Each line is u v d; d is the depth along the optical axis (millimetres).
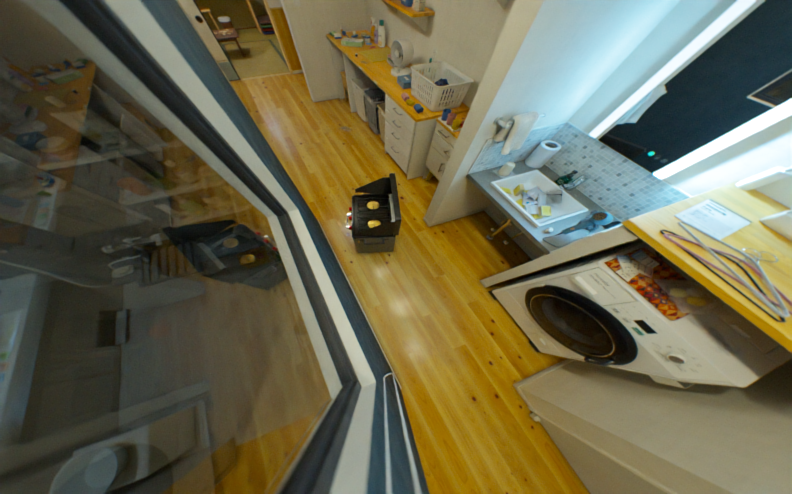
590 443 1055
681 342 824
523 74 881
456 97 1782
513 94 962
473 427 1440
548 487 1306
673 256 709
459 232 2210
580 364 1514
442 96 1788
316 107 3298
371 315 1788
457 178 1500
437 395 1525
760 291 642
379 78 2125
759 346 807
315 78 3079
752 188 838
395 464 411
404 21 2108
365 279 1942
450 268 2010
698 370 808
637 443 818
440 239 2165
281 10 3062
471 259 2060
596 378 1295
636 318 913
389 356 1641
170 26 448
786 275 671
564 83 1006
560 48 828
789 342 583
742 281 646
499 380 1576
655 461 768
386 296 1869
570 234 1243
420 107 1784
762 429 713
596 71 1004
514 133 1088
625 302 928
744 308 625
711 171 929
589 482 1240
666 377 897
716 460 675
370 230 1589
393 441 491
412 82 1875
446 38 1780
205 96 493
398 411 816
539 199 1368
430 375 1584
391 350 1661
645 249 979
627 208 1238
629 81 1015
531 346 1692
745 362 780
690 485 691
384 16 2334
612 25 812
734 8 718
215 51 3245
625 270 921
